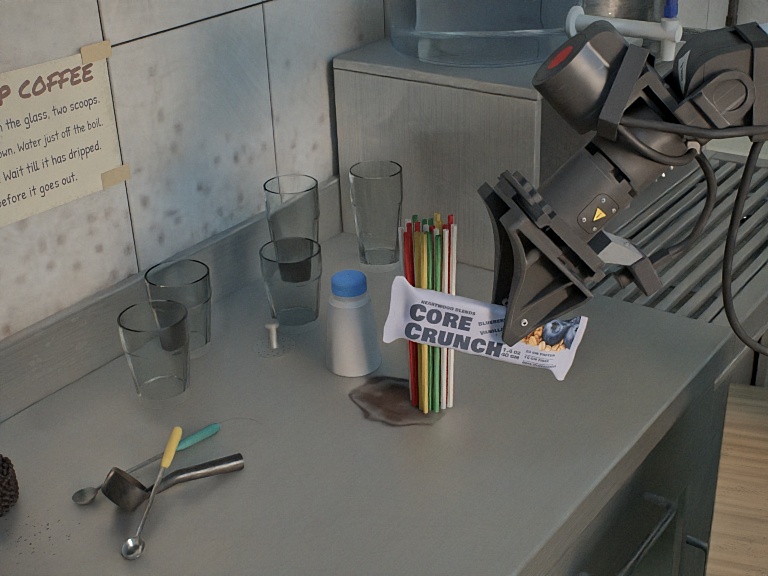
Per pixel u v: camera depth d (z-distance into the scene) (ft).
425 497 3.350
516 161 4.450
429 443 3.604
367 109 4.804
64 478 3.510
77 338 4.016
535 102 4.296
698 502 5.016
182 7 4.119
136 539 3.181
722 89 2.601
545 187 2.807
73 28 3.747
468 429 3.668
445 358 3.692
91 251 4.039
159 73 4.104
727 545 3.118
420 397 3.756
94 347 4.094
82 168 3.909
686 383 3.884
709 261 4.753
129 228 4.163
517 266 2.796
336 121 5.035
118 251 4.145
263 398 3.890
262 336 4.296
